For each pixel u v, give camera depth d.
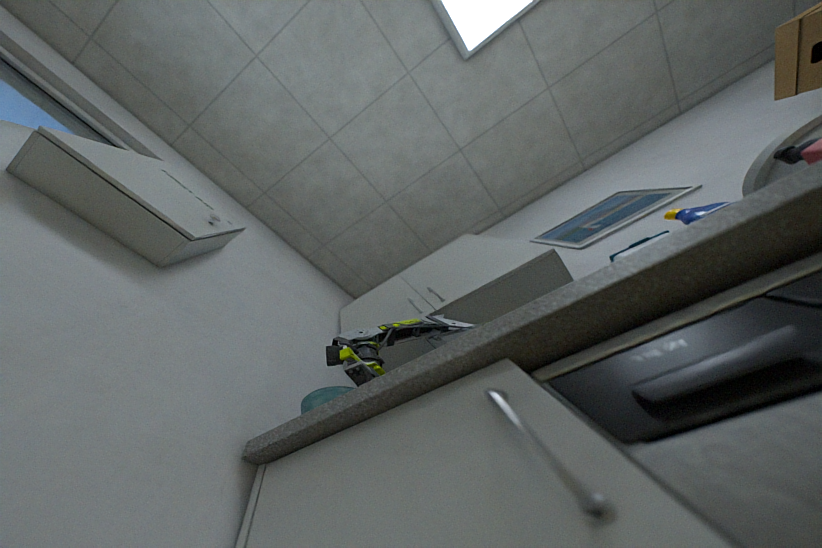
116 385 0.410
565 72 1.576
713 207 0.841
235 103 1.595
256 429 0.541
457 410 0.324
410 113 1.655
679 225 1.022
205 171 1.784
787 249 0.279
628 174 1.517
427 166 1.820
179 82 1.533
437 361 0.361
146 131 1.559
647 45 1.525
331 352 0.602
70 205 0.611
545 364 0.360
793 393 0.200
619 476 0.199
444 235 2.089
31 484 0.279
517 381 0.308
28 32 1.344
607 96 1.647
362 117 1.656
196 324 0.643
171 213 0.662
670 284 0.298
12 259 0.438
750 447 0.191
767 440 0.189
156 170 0.806
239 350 0.688
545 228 1.580
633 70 1.584
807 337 0.199
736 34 1.515
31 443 0.300
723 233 0.267
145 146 1.348
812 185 0.250
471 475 0.258
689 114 1.652
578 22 1.462
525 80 1.589
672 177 1.270
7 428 0.295
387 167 1.813
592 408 0.264
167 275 0.702
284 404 0.659
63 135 0.564
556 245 1.372
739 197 0.964
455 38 1.460
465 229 2.069
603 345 0.309
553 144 1.777
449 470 0.274
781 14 1.477
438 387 0.377
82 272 0.518
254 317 0.868
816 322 0.219
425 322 0.730
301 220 1.983
